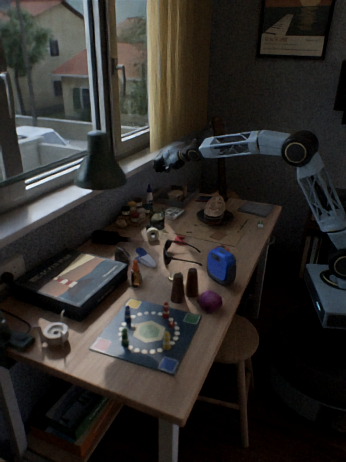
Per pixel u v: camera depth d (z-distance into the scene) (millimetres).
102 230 1582
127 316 1108
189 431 1611
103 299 1208
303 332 1750
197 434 1599
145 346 1026
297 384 1587
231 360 1400
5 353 1015
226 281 1268
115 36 1612
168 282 1314
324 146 2470
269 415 1688
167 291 1265
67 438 1311
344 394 1492
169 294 1250
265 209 1903
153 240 1595
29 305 1187
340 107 2128
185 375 943
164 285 1297
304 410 1596
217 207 1747
